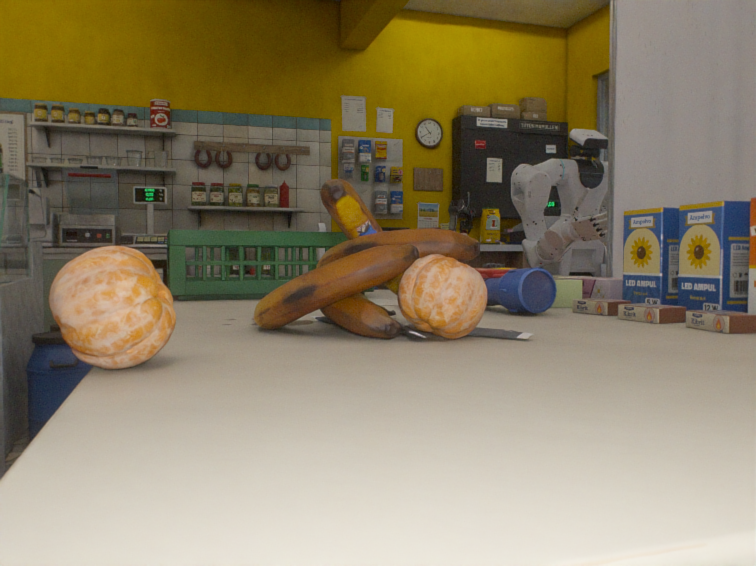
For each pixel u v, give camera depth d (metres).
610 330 0.542
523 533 0.144
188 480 0.178
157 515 0.154
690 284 0.657
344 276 0.475
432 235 0.503
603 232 2.014
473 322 0.473
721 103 1.394
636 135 1.331
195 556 0.133
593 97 5.772
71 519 0.151
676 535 0.143
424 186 5.746
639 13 1.322
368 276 0.474
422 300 0.462
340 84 5.497
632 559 0.134
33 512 0.155
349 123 5.533
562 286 0.783
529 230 2.502
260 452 0.203
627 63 1.321
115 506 0.159
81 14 4.888
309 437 0.220
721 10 1.384
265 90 5.314
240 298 0.937
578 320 0.628
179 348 0.434
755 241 0.580
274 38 5.318
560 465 0.191
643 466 0.190
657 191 1.353
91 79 4.927
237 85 5.247
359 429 0.230
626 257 0.749
